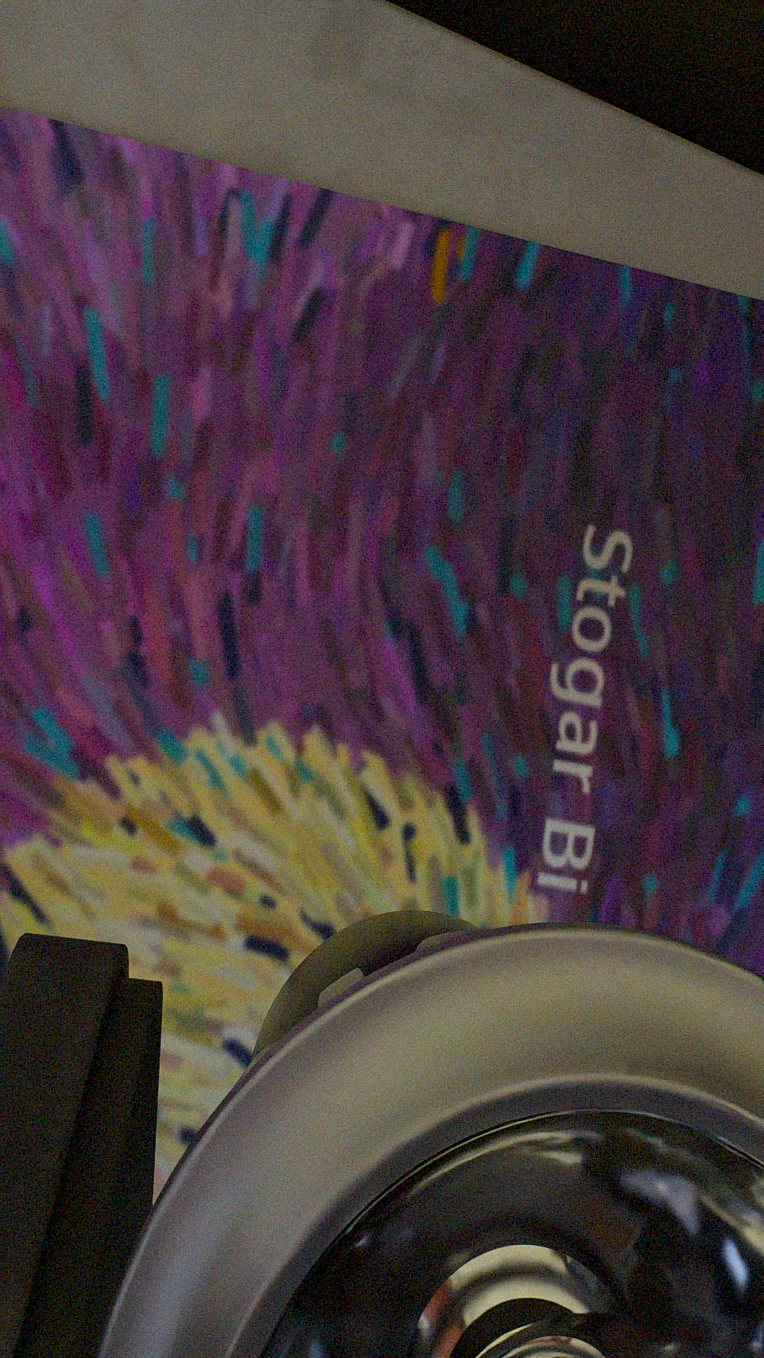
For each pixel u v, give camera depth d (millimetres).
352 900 90
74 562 88
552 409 92
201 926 88
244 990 89
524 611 92
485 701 91
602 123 94
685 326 94
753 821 94
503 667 92
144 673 88
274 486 89
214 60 90
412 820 90
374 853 90
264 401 89
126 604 88
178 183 89
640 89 130
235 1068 88
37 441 87
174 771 88
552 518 92
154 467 88
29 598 87
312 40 91
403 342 91
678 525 93
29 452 87
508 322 92
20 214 87
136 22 89
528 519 92
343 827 90
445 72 92
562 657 92
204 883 88
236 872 89
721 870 94
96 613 88
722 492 94
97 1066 52
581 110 94
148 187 89
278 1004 76
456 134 92
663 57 123
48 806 87
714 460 94
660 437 93
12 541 87
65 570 87
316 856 89
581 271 93
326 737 90
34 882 87
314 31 91
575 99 94
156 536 88
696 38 118
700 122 131
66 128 88
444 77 92
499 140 93
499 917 91
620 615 93
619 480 93
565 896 92
